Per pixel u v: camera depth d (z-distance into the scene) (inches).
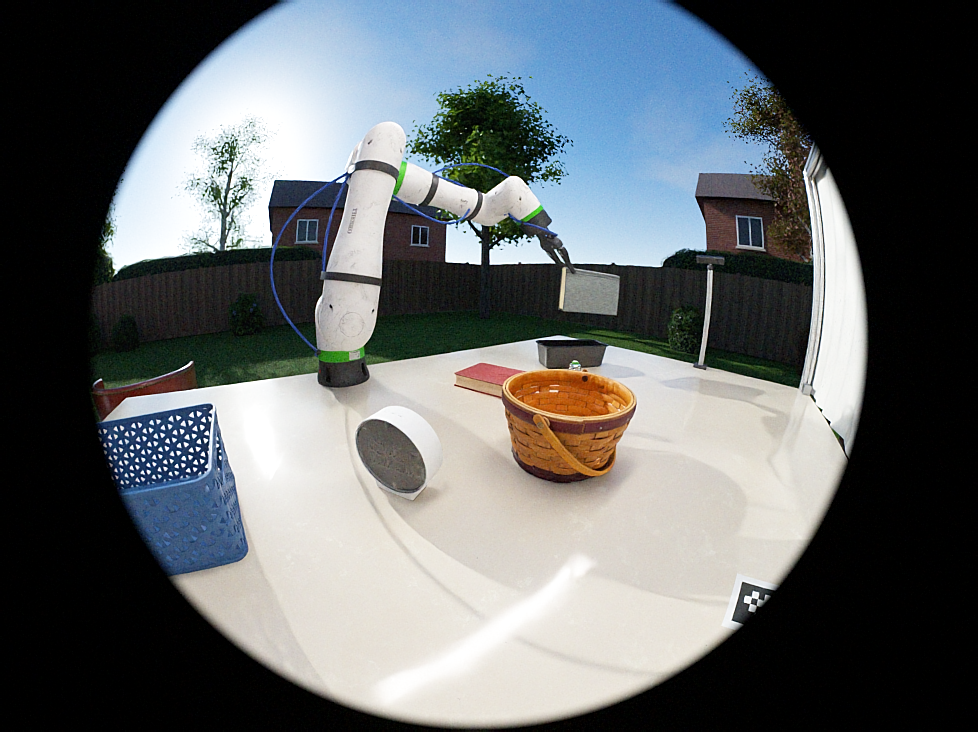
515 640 5.23
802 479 7.87
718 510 9.12
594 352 35.79
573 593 6.97
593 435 12.50
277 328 248.07
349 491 12.42
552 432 12.43
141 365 94.44
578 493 12.96
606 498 12.26
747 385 26.02
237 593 4.49
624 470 14.46
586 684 3.09
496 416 22.46
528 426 13.69
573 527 10.55
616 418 12.33
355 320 20.39
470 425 20.87
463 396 26.43
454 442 18.38
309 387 25.90
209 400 18.92
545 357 35.32
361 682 3.06
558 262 36.51
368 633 5.02
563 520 11.09
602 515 11.06
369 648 4.43
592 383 18.73
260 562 6.43
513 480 14.42
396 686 3.20
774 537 5.56
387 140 18.88
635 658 3.53
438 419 21.63
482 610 6.54
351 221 19.53
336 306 19.71
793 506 6.50
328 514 10.45
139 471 6.15
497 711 2.54
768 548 5.22
